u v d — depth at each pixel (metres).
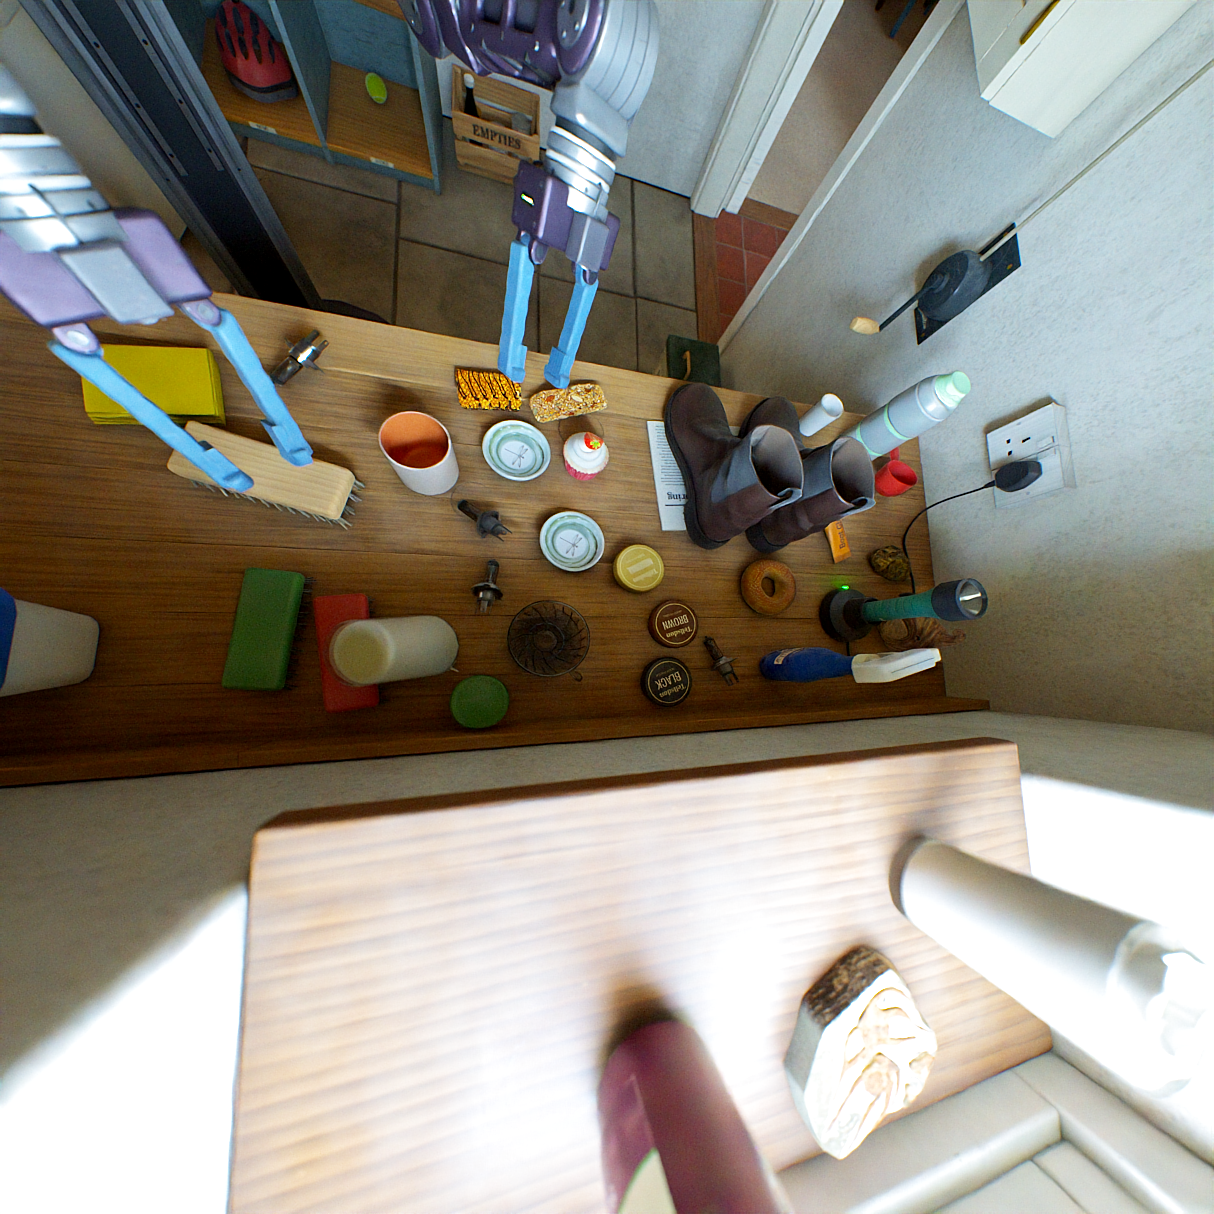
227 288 1.276
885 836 0.303
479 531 0.527
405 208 1.461
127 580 0.432
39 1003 0.123
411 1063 0.205
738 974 0.259
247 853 0.218
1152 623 0.511
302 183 1.372
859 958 0.278
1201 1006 0.194
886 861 0.301
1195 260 0.480
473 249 1.517
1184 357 0.487
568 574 0.570
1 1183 0.103
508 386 0.558
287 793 0.317
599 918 0.239
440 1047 0.210
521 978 0.224
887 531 0.750
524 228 0.356
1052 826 0.333
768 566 0.625
